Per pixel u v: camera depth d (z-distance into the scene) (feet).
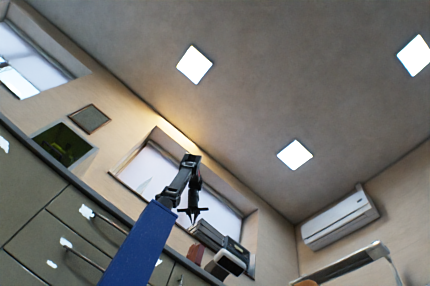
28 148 2.853
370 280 6.014
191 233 6.382
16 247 2.092
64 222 2.585
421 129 7.261
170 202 2.635
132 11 7.665
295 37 6.980
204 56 7.757
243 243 8.616
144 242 2.045
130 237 2.003
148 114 8.775
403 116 7.239
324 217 8.397
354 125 7.799
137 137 7.555
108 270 1.707
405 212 6.473
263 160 9.249
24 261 2.064
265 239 8.414
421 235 5.580
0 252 1.961
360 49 6.680
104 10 7.835
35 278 2.036
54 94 6.403
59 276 2.194
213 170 9.149
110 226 2.928
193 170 3.544
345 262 5.725
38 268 2.112
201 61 7.863
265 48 7.334
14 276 1.919
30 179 2.619
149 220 2.235
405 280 5.160
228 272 4.891
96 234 2.743
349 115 7.686
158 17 7.590
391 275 5.594
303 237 8.621
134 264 1.855
